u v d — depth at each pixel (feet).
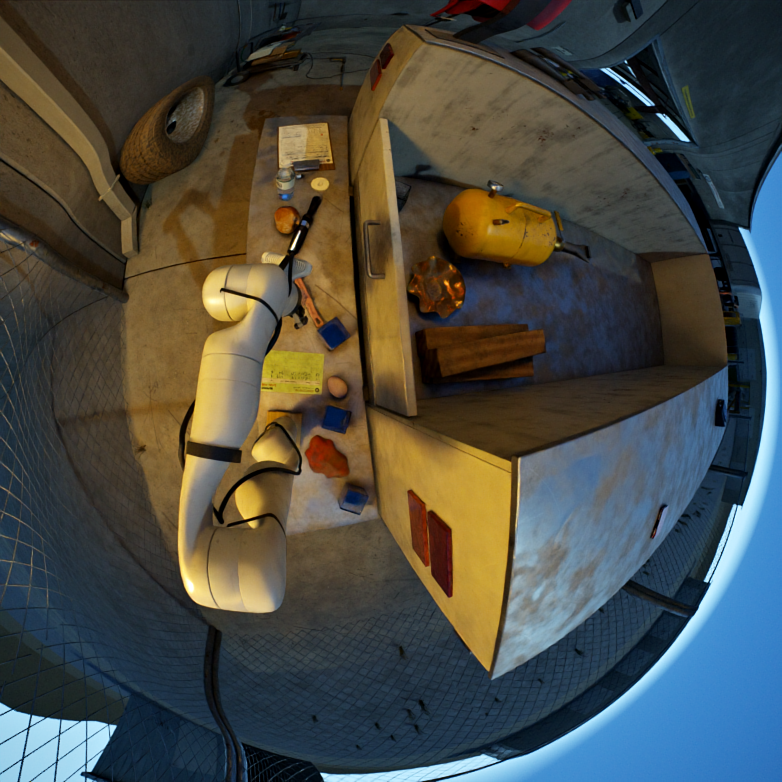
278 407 2.958
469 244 2.662
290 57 2.837
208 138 3.472
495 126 1.956
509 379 3.631
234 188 3.978
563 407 1.923
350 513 3.298
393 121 1.939
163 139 1.763
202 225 3.873
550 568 1.095
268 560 0.707
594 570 1.275
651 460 1.402
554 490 1.036
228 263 4.148
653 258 4.931
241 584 0.625
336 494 3.228
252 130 3.834
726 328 20.564
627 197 2.740
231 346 0.813
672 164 4.130
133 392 3.680
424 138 2.235
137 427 3.733
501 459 1.075
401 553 5.598
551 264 3.834
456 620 1.592
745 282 8.127
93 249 2.009
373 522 5.344
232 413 0.787
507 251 2.749
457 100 1.608
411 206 3.033
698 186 9.874
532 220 2.565
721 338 3.582
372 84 1.734
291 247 2.739
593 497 1.154
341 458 3.140
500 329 3.190
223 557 0.651
